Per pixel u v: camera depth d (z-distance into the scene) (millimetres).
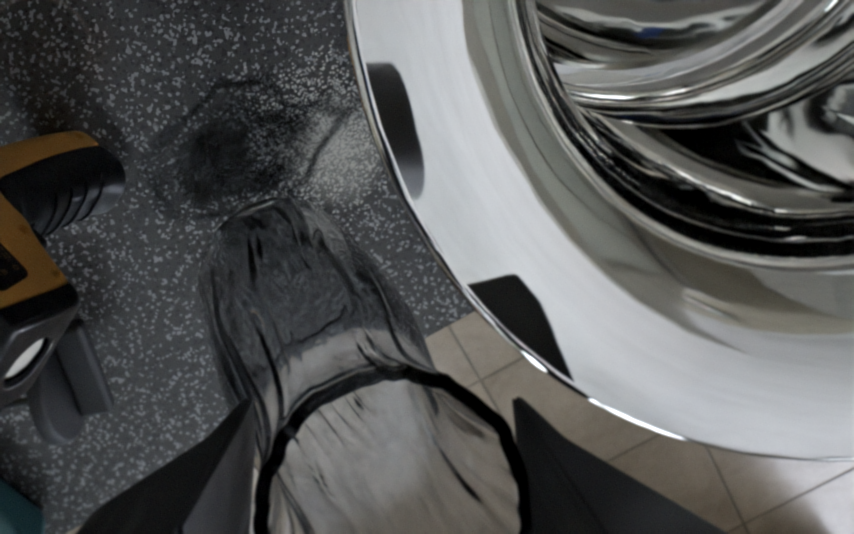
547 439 180
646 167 197
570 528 159
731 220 188
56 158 363
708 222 183
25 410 453
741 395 172
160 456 469
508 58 151
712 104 274
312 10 403
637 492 153
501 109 152
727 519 1736
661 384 169
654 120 272
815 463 1712
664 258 169
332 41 408
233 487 189
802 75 267
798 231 190
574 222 160
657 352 168
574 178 161
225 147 418
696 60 283
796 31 277
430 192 152
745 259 178
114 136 413
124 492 167
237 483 193
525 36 154
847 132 225
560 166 159
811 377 174
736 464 1696
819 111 236
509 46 151
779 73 273
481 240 156
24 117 406
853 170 211
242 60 407
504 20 150
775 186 209
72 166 365
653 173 195
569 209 160
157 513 157
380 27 143
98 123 410
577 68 280
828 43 269
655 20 297
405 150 150
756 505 1732
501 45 150
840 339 175
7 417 454
